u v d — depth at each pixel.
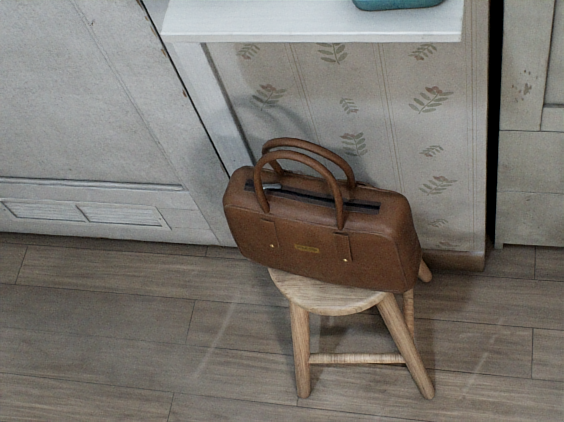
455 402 1.669
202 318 1.870
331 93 1.329
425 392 1.655
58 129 1.606
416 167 1.484
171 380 1.813
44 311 1.961
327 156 1.107
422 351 1.733
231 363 1.804
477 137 1.370
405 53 1.211
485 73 1.221
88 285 1.971
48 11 1.286
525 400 1.644
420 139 1.403
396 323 1.447
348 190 1.208
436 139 1.395
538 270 1.767
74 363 1.880
